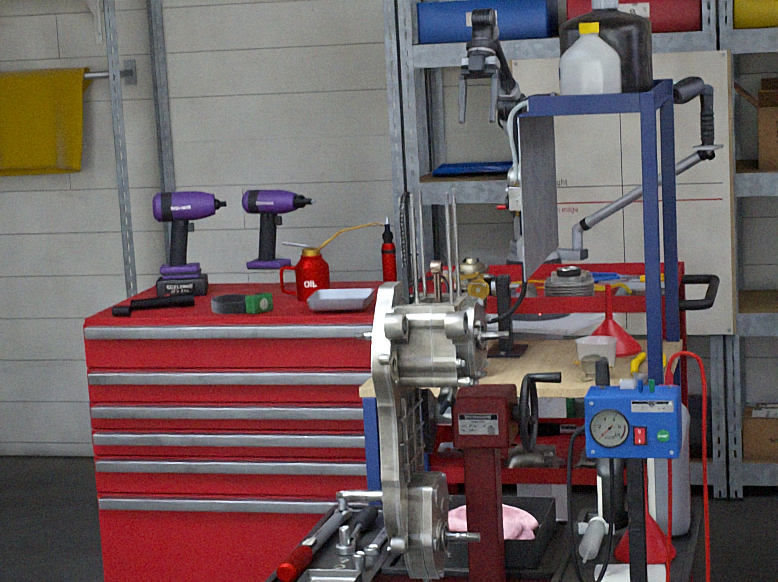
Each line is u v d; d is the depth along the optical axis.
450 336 2.356
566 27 3.065
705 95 4.009
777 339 5.277
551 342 3.419
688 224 4.858
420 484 2.479
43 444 5.925
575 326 4.159
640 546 2.461
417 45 4.979
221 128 5.576
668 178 3.311
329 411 3.600
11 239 5.818
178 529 3.760
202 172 5.618
